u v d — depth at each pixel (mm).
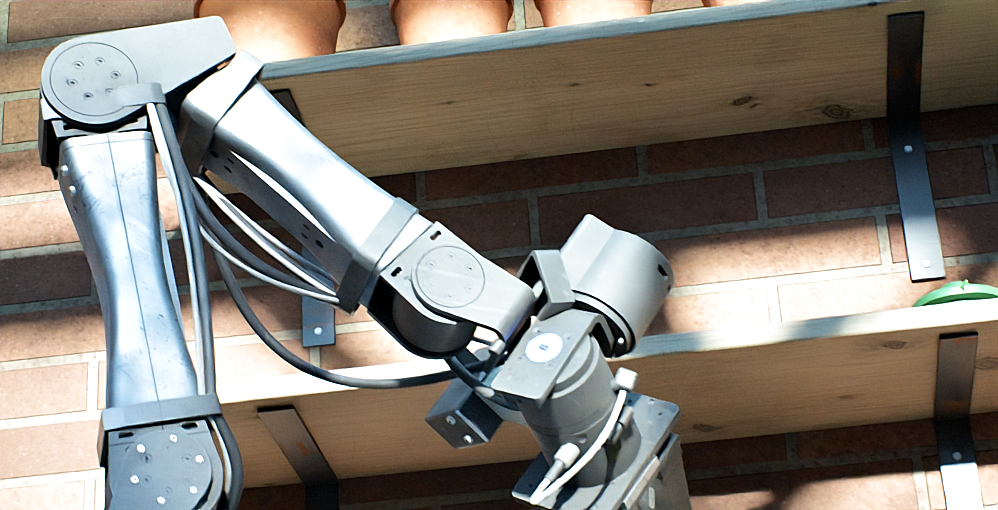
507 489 2058
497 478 2064
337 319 2162
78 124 1368
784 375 1919
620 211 2169
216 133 1395
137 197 1354
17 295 2226
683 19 2010
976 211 2114
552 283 1388
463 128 2146
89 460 2133
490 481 2064
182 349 1316
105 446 1305
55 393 2171
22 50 2358
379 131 2142
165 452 1277
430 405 1936
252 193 1418
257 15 2124
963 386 1950
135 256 1336
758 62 2066
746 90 2110
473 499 2059
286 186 1390
